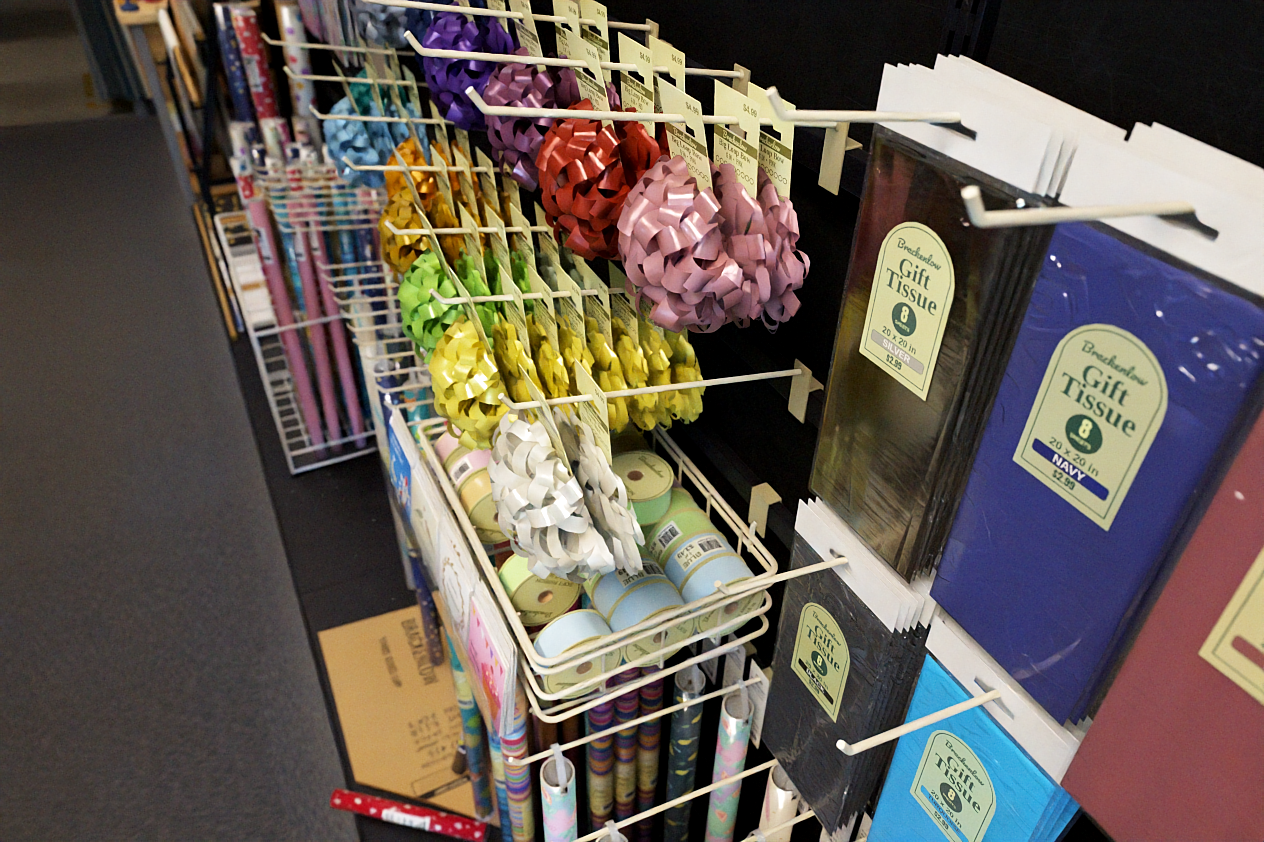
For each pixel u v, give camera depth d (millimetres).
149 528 2518
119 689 2100
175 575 2380
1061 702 501
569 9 748
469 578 876
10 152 4669
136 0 3592
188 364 3167
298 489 2432
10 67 5775
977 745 581
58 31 6455
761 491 852
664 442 1012
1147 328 393
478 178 1451
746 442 915
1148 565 427
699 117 529
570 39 638
